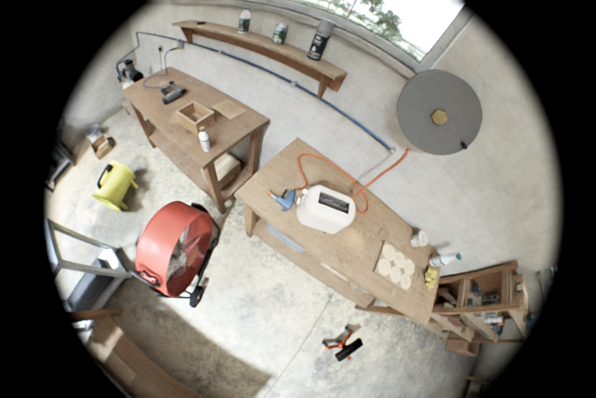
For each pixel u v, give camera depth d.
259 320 1.308
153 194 1.416
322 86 0.701
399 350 1.499
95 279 0.712
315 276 1.422
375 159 0.949
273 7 0.484
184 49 0.909
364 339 1.476
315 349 1.317
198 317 1.146
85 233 0.929
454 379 1.404
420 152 0.750
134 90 0.857
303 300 1.503
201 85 1.079
